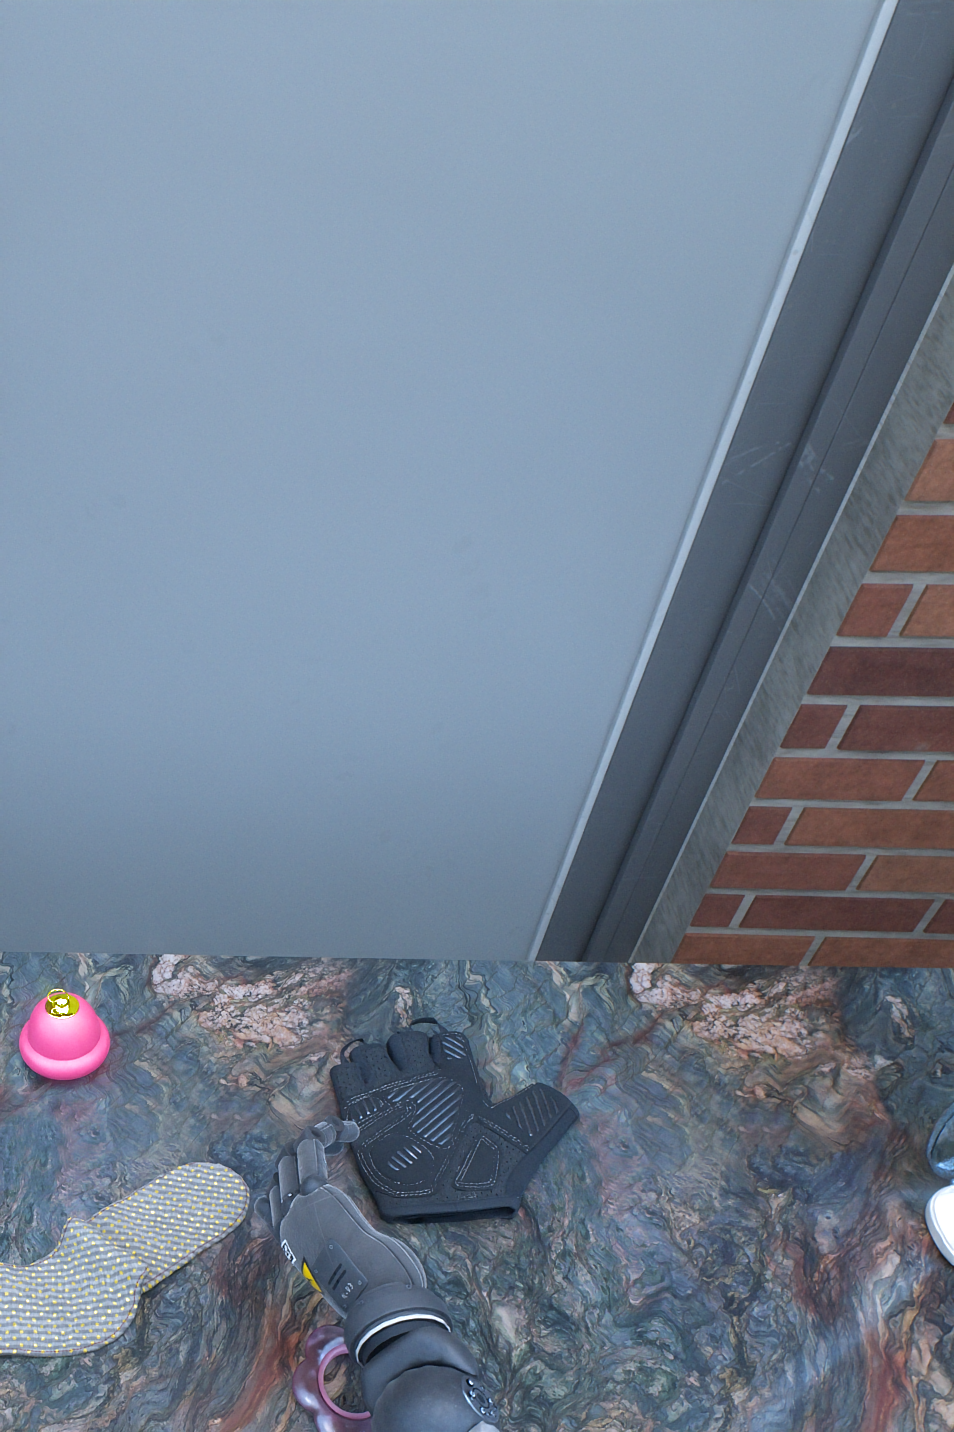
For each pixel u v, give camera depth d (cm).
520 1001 104.6
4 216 106.3
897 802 132.9
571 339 111.3
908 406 107.6
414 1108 95.4
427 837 157.3
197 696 142.9
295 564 129.6
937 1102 97.2
